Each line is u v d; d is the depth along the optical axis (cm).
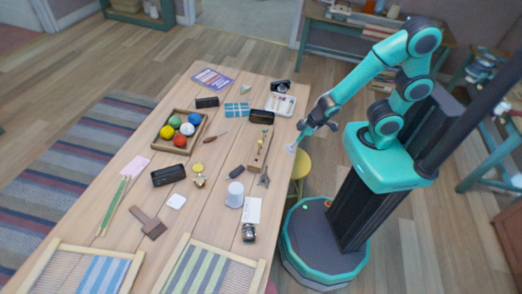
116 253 101.3
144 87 287.3
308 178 231.1
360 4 324.5
